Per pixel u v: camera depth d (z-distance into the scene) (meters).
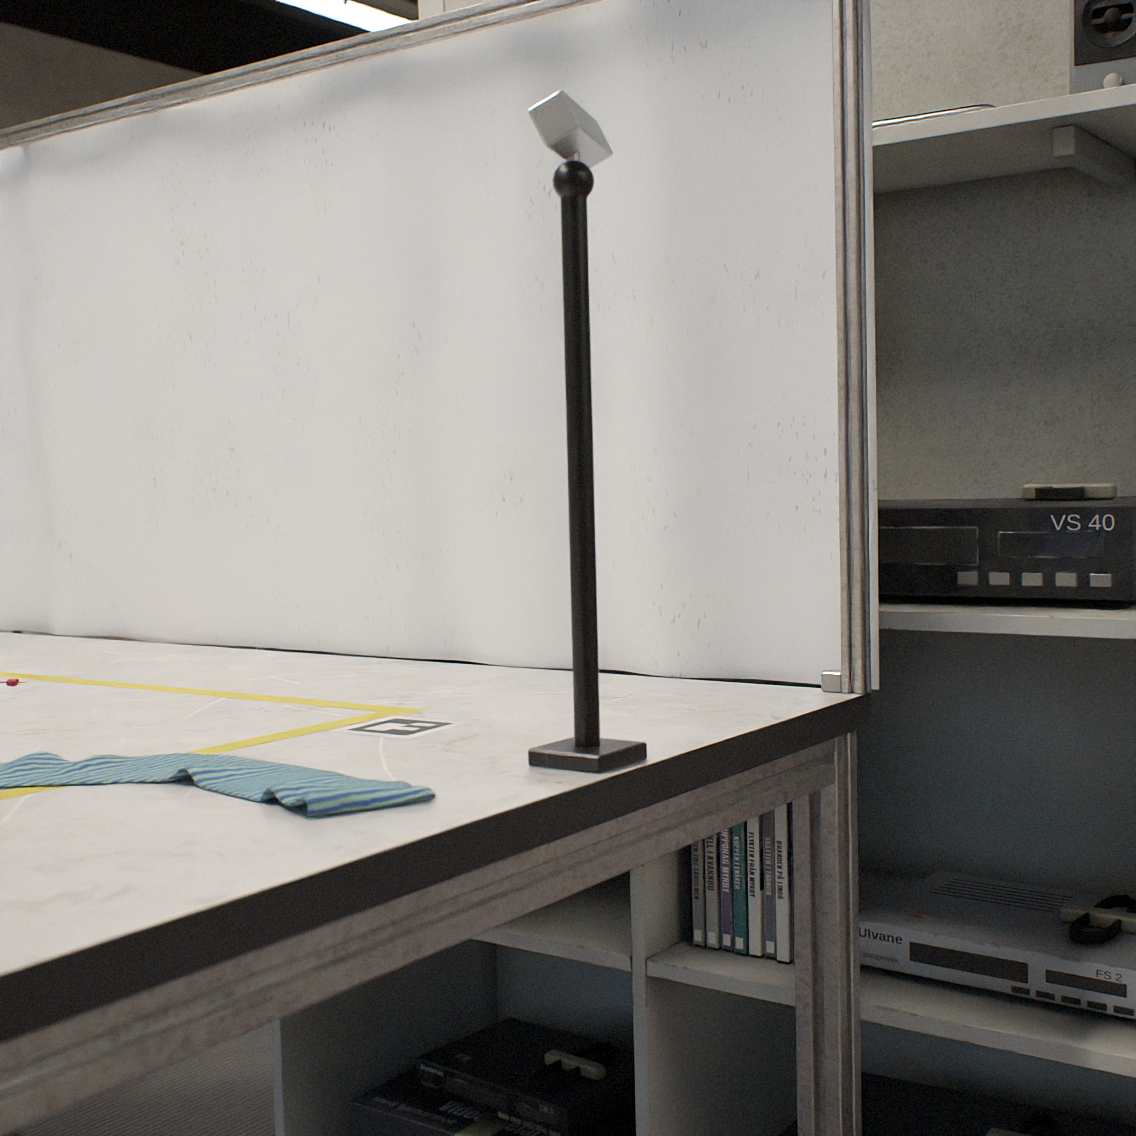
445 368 1.590
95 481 1.952
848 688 1.298
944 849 1.831
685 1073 1.640
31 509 2.041
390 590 1.645
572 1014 2.189
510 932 1.676
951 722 1.815
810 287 1.340
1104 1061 1.292
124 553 1.922
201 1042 0.706
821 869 1.288
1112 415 1.694
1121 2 1.489
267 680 1.485
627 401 1.459
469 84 1.543
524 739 1.115
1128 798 1.696
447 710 1.264
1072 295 1.711
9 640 1.943
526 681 1.429
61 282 1.948
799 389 1.355
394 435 1.624
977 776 1.800
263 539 1.770
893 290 1.838
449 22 1.509
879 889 1.805
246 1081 2.456
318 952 0.783
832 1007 1.290
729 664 1.414
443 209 1.576
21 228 1.996
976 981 1.431
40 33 6.781
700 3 1.381
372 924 0.802
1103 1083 1.735
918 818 1.848
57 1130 2.288
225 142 1.762
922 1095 1.688
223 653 1.731
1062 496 1.410
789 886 1.538
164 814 0.893
